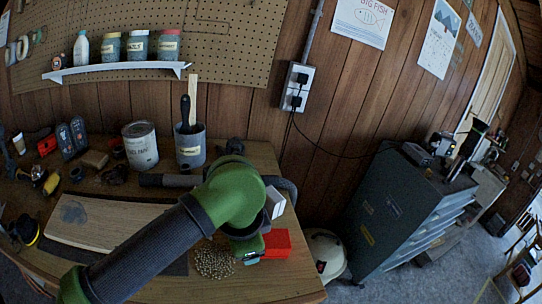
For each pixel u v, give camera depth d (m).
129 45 0.312
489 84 1.136
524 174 1.686
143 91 0.484
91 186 0.296
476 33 0.763
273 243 0.349
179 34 0.385
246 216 0.182
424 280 1.254
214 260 0.318
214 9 0.416
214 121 0.656
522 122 1.762
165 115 0.567
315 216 1.229
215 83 0.580
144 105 0.511
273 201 0.432
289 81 0.630
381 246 0.921
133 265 0.086
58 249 0.119
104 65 0.293
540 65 0.987
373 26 0.621
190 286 0.252
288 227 0.451
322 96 0.747
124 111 0.483
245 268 0.327
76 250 0.156
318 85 0.713
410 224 0.771
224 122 0.673
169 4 0.348
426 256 1.326
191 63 0.488
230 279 0.296
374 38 0.654
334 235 0.915
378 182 0.996
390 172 0.920
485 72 1.018
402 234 0.805
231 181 0.164
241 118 0.689
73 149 0.308
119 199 0.319
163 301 0.204
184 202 0.137
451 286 1.191
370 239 1.006
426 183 0.717
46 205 0.151
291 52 0.606
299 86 0.636
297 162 0.905
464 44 0.796
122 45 0.345
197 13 0.404
